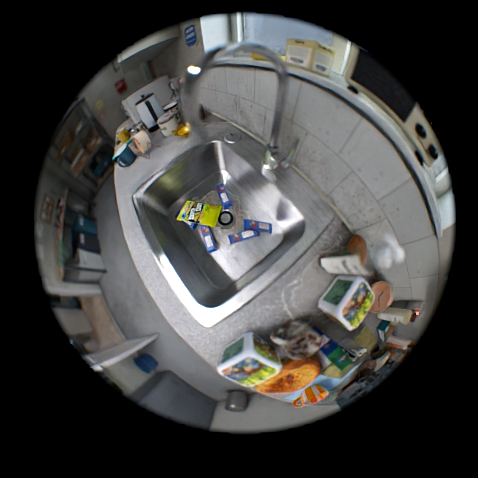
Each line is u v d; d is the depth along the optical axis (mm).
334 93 124
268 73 179
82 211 1015
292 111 244
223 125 476
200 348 251
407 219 131
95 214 1396
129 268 1163
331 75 130
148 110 381
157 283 306
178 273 324
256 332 270
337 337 241
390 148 106
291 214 398
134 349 483
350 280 230
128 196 391
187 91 89
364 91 74
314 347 180
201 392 620
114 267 1155
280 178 387
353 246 279
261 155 414
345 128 171
